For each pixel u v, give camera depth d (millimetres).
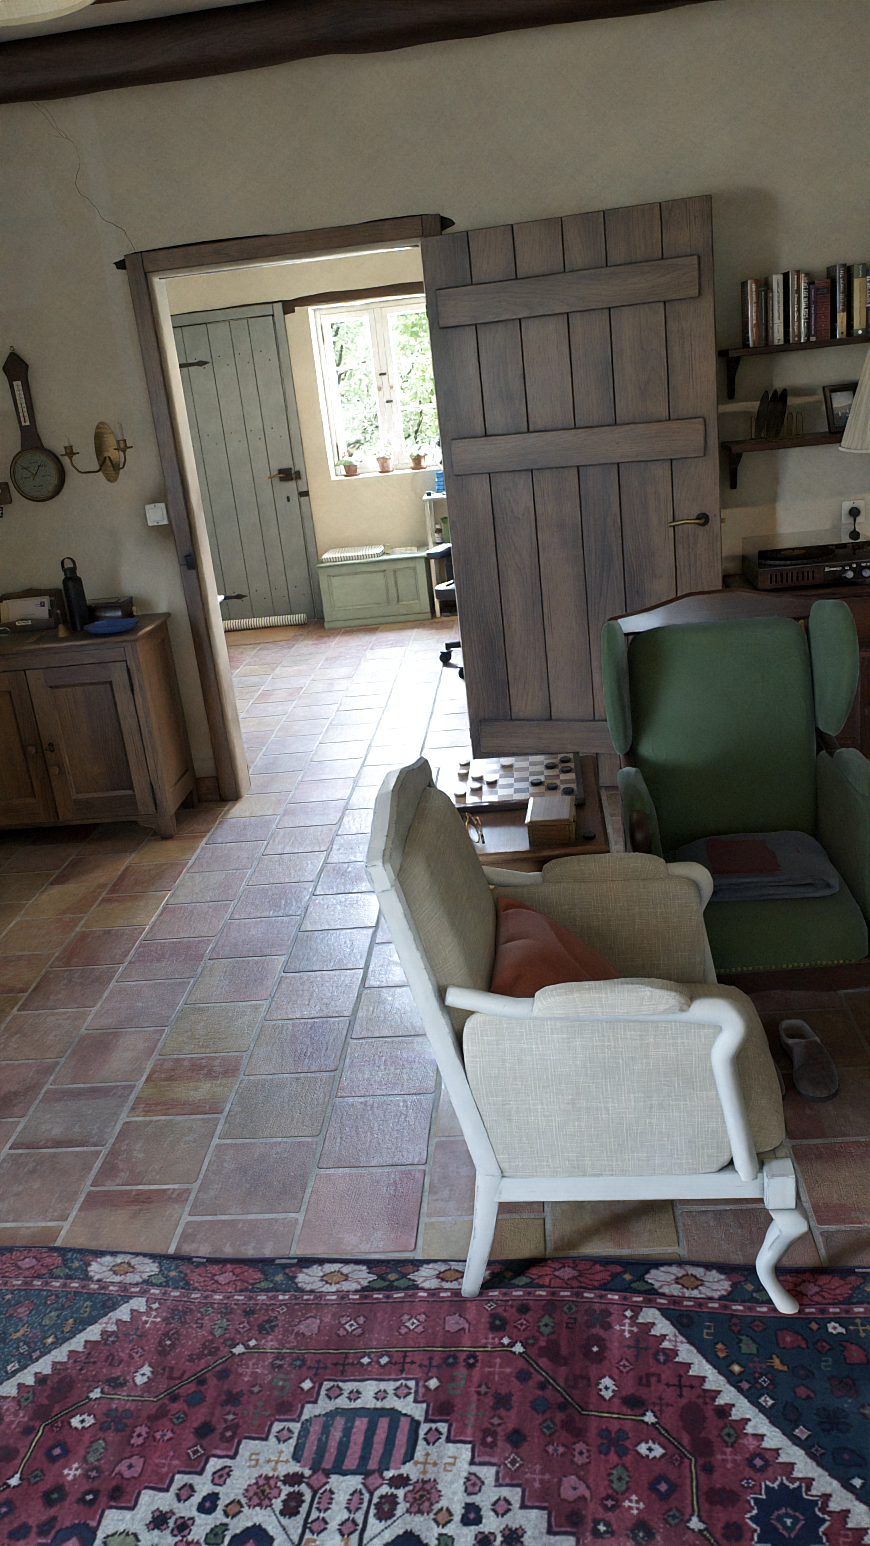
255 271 7555
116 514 4554
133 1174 2634
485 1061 1975
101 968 3603
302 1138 2695
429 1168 2546
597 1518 1728
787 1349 1978
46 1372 2106
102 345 4337
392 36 3483
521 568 4366
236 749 4887
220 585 8256
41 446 4456
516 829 2673
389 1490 1810
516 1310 2128
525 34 3884
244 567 8198
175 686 4720
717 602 2959
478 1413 1927
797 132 3923
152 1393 2037
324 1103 2812
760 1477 1761
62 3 2050
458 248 4030
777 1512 1704
